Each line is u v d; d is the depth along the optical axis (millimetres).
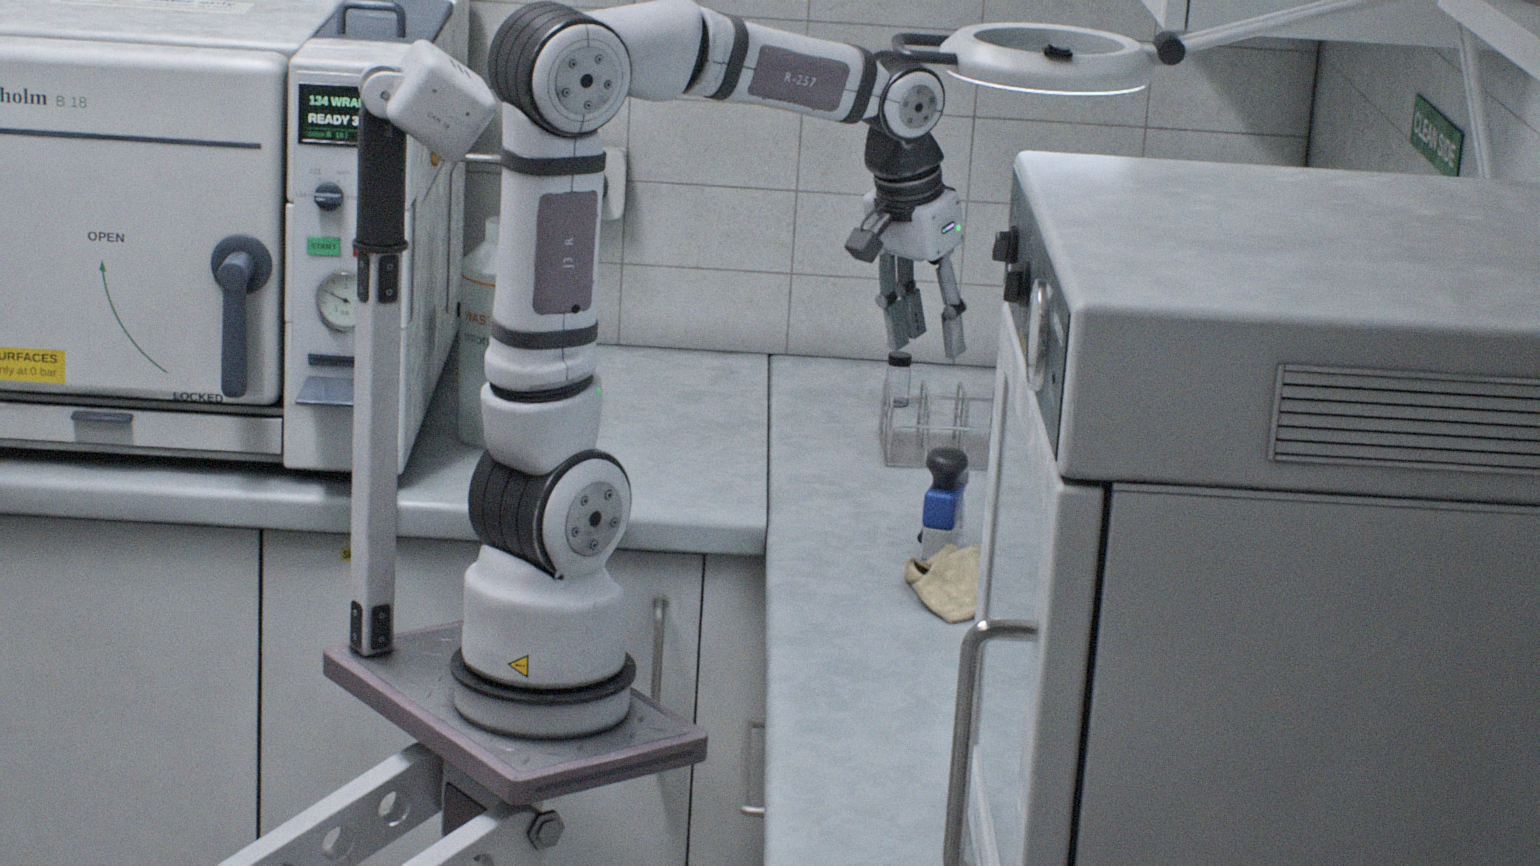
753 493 2992
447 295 3271
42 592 2954
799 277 3465
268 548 2940
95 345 2882
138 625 2965
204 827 3031
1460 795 1825
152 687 2985
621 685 2628
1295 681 1802
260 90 2808
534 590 2578
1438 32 2461
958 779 1846
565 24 2431
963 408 3327
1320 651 1796
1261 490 1768
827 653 2582
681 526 2908
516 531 2568
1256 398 1748
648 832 3034
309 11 3054
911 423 3259
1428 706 1807
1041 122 3410
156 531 2935
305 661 2977
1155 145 3419
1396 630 1792
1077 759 1819
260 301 2870
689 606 2960
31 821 3029
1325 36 2462
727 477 3036
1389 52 3021
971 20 3375
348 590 2954
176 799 3022
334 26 2978
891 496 3010
